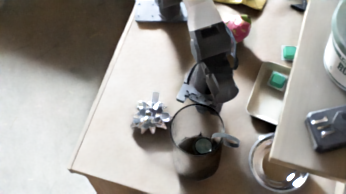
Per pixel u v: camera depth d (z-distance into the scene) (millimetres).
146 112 1294
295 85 875
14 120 2322
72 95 2366
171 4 1336
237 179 1239
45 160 2235
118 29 2511
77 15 2558
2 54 2479
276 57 1379
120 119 1321
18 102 2363
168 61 1388
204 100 1170
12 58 2467
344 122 809
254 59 1379
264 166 1239
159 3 1337
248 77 1357
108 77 1375
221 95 1073
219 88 1049
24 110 2344
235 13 1446
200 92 1175
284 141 832
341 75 837
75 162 1276
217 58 1081
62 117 2320
